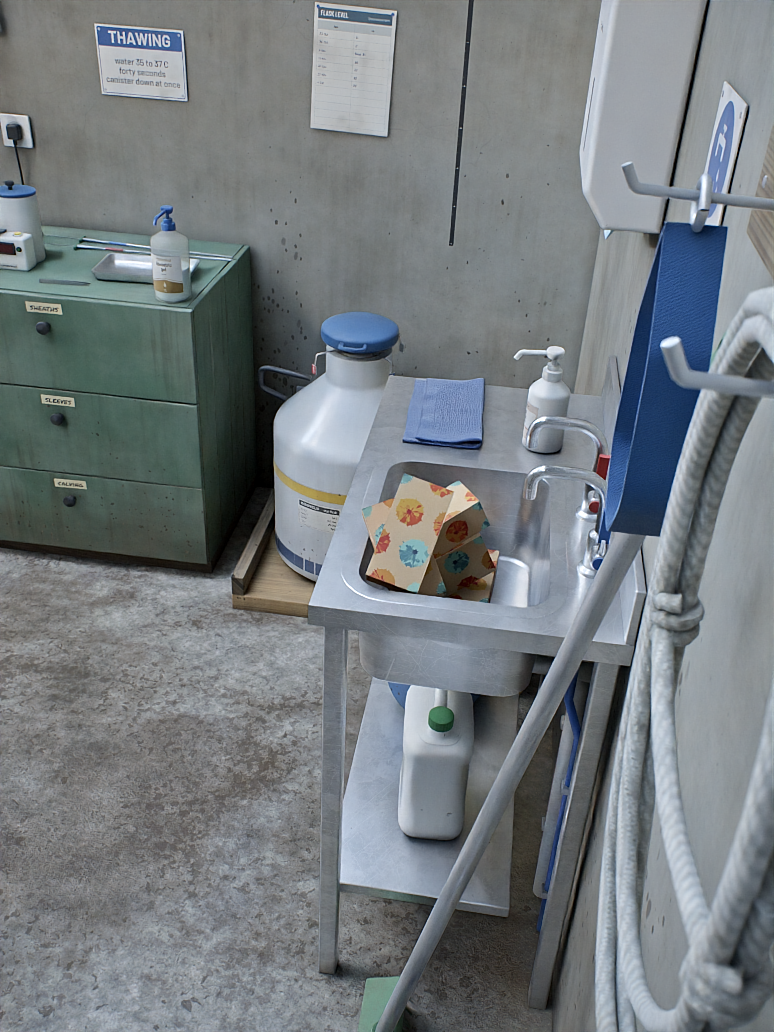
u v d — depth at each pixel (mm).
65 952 1854
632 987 609
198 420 2575
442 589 1458
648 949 1047
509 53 2515
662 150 1470
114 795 2171
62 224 2926
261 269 2909
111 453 2665
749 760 761
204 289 2542
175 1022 1751
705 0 1367
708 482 588
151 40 2618
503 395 1987
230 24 2574
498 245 2772
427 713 1765
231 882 1996
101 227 2913
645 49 1405
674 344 423
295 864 2039
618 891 665
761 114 978
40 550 2930
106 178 2834
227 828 2109
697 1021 451
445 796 1762
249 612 2737
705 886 848
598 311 2473
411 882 1755
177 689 2463
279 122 2684
